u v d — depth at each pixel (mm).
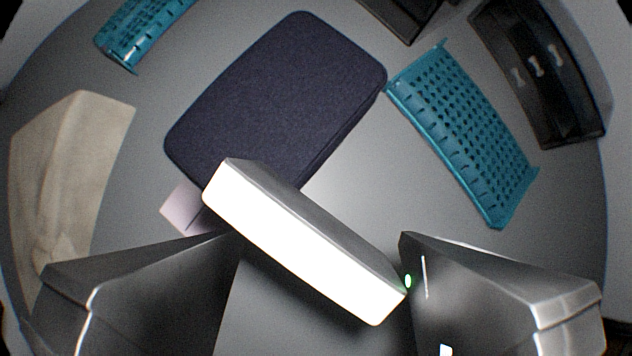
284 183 142
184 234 239
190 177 227
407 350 254
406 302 257
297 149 225
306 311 247
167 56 248
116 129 235
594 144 319
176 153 214
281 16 264
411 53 277
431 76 238
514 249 277
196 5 255
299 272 101
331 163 259
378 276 100
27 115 213
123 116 237
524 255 278
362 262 100
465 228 270
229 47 256
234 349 236
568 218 294
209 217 243
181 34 251
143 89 243
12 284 183
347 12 273
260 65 226
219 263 95
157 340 51
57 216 216
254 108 223
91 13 236
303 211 112
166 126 244
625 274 227
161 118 243
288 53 229
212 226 243
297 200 125
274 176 140
